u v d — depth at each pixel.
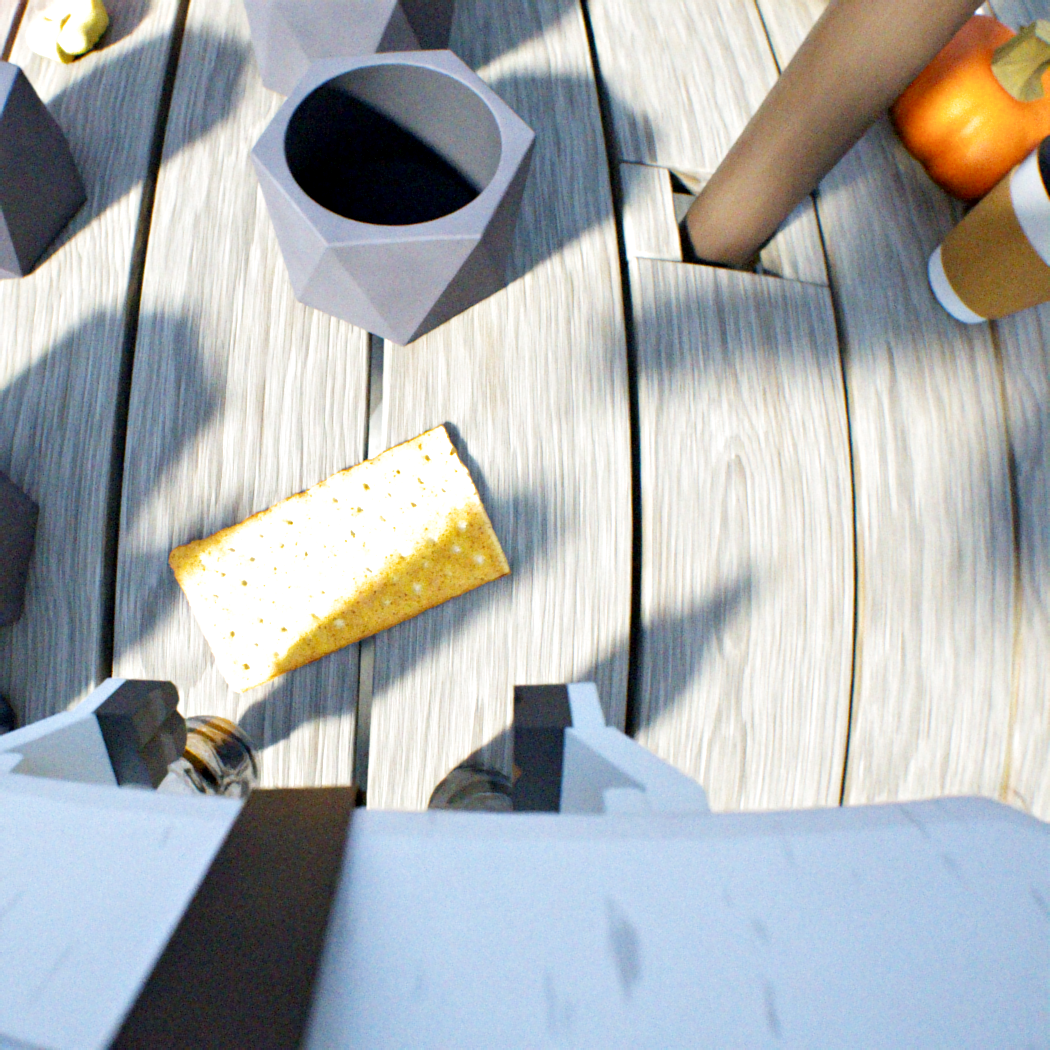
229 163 0.274
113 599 0.287
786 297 0.246
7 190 0.232
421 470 0.257
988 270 0.193
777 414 0.246
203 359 0.272
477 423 0.259
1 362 0.283
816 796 0.240
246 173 0.273
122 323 0.277
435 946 0.053
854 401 0.243
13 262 0.269
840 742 0.239
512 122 0.189
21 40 0.291
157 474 0.273
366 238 0.193
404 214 0.253
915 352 0.237
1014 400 0.229
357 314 0.248
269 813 0.071
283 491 0.267
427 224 0.191
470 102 0.198
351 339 0.266
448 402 0.261
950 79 0.181
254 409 0.269
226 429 0.270
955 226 0.211
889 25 0.111
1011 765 0.228
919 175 0.236
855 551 0.247
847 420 0.249
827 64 0.139
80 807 0.077
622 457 0.253
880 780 0.236
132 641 0.272
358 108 0.217
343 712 0.262
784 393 0.245
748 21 0.248
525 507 0.257
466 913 0.056
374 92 0.209
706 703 0.247
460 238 0.190
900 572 0.237
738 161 0.205
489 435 0.259
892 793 0.235
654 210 0.253
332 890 0.054
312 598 0.260
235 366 0.271
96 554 0.275
